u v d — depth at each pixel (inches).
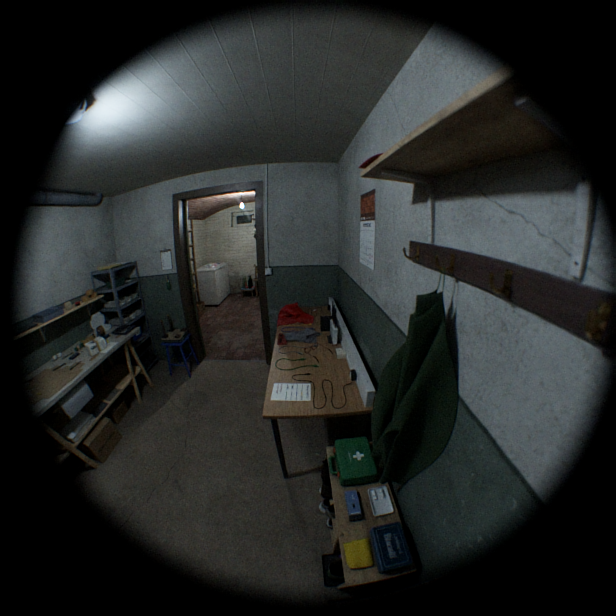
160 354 101.81
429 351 21.57
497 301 14.45
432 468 21.13
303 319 83.58
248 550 28.39
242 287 214.94
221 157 63.09
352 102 33.06
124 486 34.96
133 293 89.95
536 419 9.11
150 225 80.87
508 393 12.36
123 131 27.69
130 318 80.92
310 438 65.22
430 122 9.40
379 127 34.18
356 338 65.74
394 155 16.12
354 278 66.27
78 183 42.33
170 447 53.73
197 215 169.91
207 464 51.03
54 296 45.69
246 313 172.54
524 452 9.29
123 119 23.80
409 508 24.00
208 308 183.60
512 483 9.31
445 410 20.51
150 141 36.85
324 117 40.69
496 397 13.64
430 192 21.91
